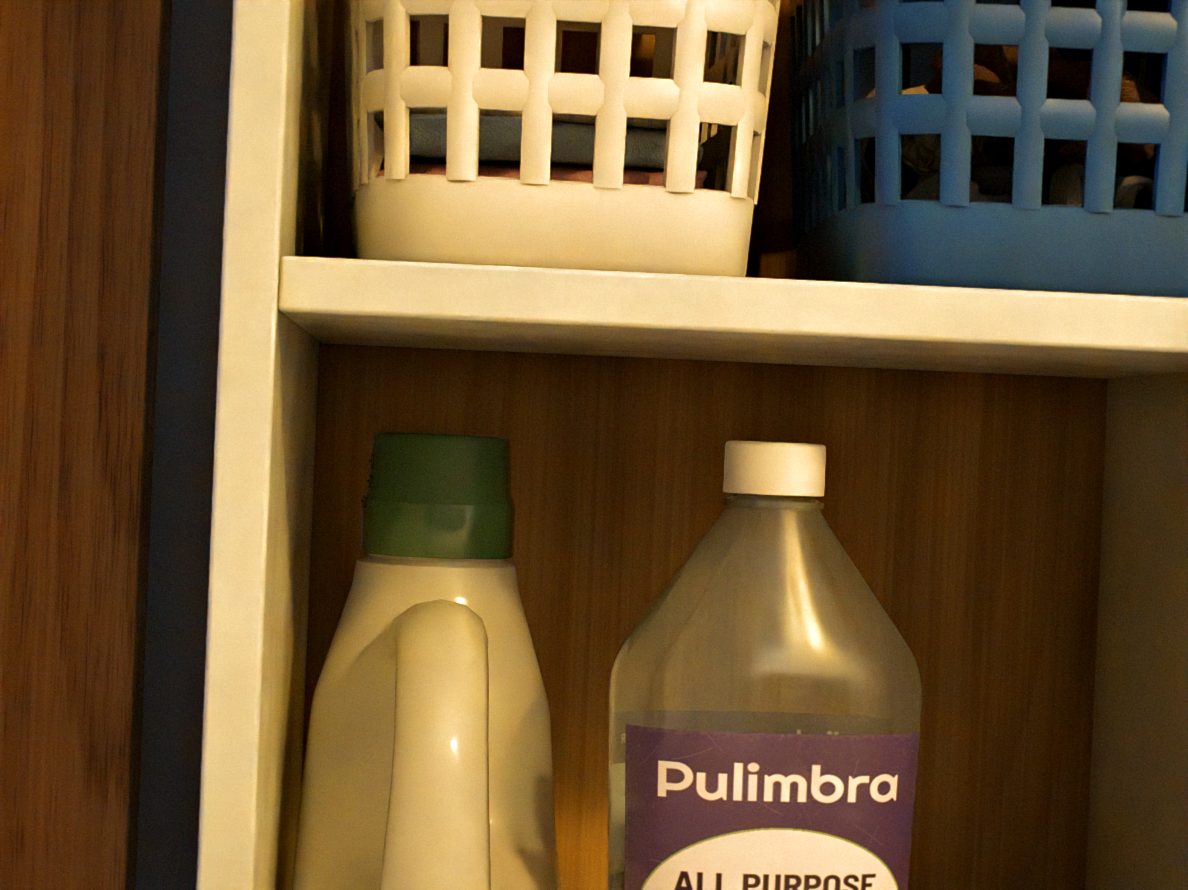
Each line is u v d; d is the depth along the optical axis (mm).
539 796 924
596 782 1095
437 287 796
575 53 1092
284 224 810
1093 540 1109
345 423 1087
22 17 937
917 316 806
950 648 1105
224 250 790
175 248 1100
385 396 1088
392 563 927
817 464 862
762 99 848
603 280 799
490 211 822
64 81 938
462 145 819
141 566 951
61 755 940
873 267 850
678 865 840
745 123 837
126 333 940
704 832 839
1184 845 969
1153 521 1030
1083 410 1108
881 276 847
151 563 1100
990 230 835
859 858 848
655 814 842
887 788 852
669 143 827
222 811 790
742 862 839
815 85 933
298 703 1034
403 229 826
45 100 938
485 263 824
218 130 1101
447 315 796
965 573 1105
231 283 789
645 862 844
